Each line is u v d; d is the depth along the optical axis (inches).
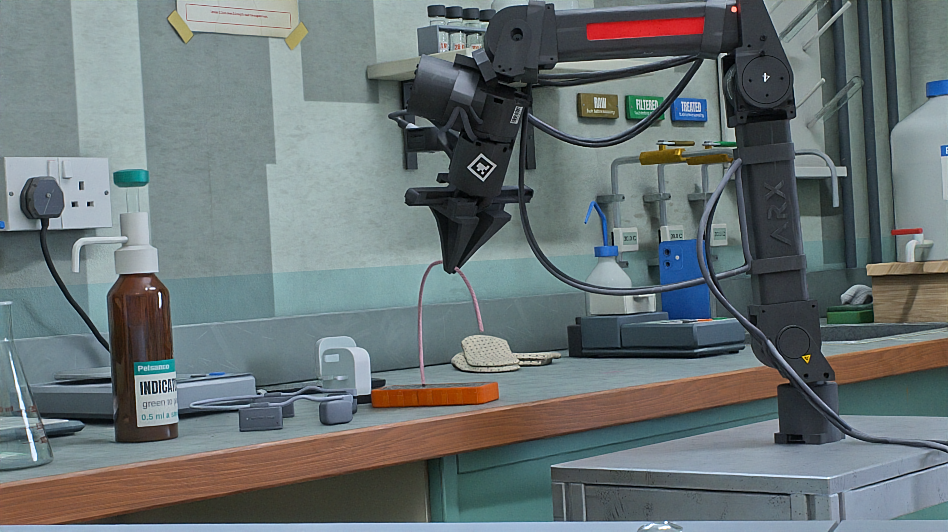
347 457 63.09
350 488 71.27
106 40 85.21
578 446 74.14
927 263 113.33
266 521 74.93
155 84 87.31
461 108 67.89
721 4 68.54
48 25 82.77
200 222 89.09
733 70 69.07
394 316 98.19
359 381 76.81
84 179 82.54
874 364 91.26
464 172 69.30
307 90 94.91
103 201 83.29
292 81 94.12
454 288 102.98
